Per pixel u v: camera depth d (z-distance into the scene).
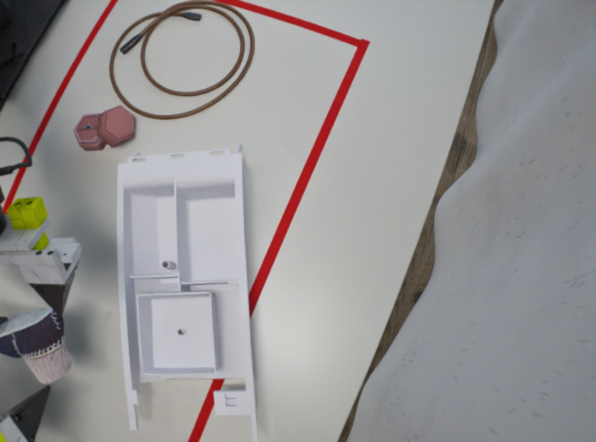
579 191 0.276
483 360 0.293
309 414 0.596
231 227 0.622
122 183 0.569
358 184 0.645
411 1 0.695
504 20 0.649
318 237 0.633
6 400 0.586
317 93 0.665
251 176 0.644
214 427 0.591
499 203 0.422
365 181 0.646
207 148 0.650
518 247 0.350
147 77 0.660
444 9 0.694
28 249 0.369
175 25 0.681
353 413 1.339
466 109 1.494
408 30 0.685
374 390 0.536
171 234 0.620
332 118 0.659
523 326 0.263
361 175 0.647
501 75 0.568
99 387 0.595
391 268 0.628
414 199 0.643
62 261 0.387
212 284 0.617
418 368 0.426
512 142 0.400
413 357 0.468
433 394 0.344
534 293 0.272
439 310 0.477
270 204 0.639
